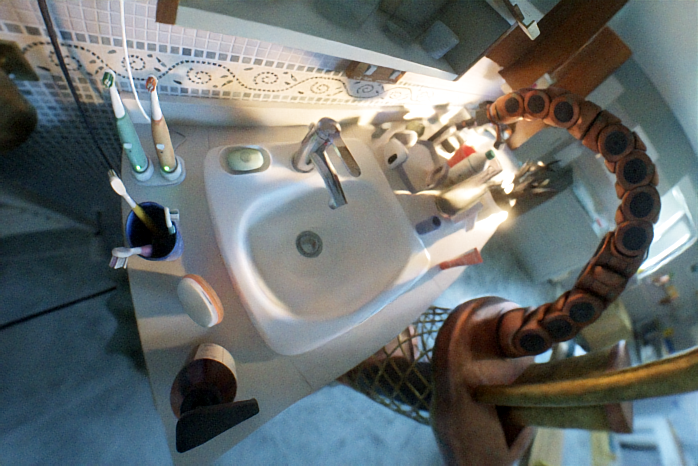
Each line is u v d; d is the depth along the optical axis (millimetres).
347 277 398
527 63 913
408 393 274
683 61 1035
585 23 776
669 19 954
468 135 1098
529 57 909
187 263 149
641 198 275
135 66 158
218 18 119
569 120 428
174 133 255
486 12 396
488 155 658
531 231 1916
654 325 962
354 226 513
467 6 419
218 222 228
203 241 195
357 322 254
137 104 178
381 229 503
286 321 186
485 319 369
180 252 141
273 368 111
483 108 638
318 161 367
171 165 197
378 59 264
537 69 887
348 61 450
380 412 331
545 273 1744
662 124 1699
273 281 286
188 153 262
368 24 292
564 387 110
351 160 337
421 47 382
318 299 305
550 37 861
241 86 335
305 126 515
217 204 245
